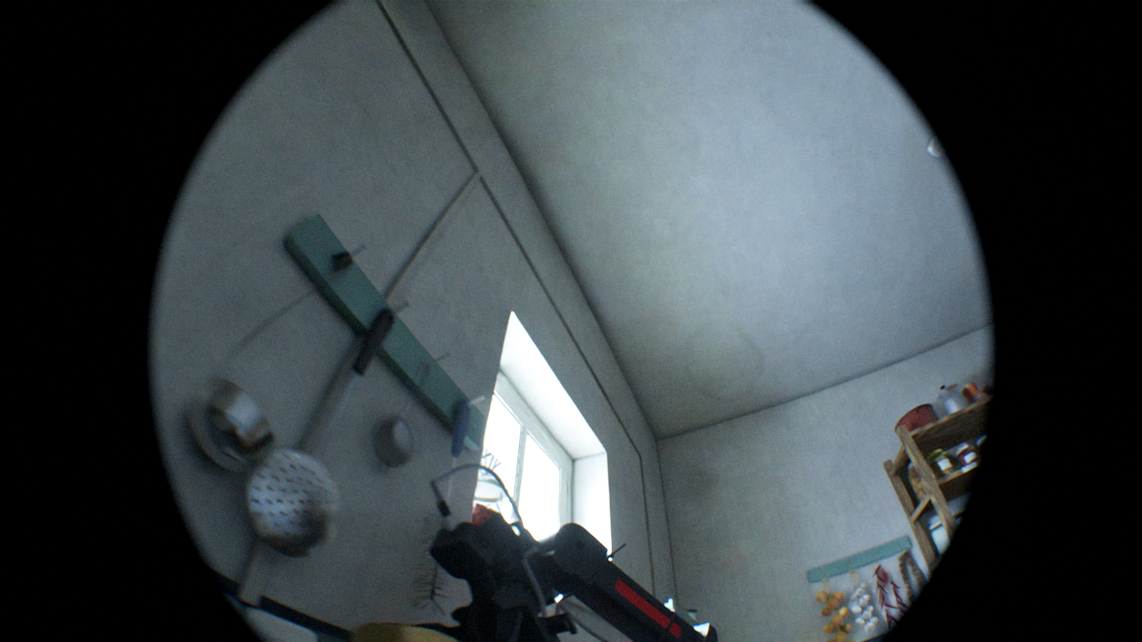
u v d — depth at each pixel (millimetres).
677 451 2526
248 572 239
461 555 313
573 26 1108
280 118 402
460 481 597
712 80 1214
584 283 1846
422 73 851
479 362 777
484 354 806
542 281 1300
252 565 243
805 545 1726
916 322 1922
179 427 229
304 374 383
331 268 439
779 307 1903
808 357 2134
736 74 1188
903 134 1226
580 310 1733
